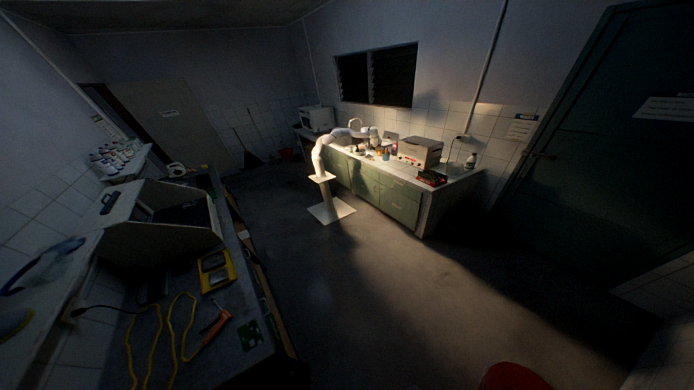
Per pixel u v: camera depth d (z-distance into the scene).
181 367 0.799
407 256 1.942
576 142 1.253
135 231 1.069
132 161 1.745
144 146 2.148
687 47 0.846
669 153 1.007
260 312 0.951
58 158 1.228
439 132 1.972
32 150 1.096
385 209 2.369
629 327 1.306
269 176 3.749
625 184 1.176
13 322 0.551
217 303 1.011
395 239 2.139
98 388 0.768
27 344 0.519
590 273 1.548
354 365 1.283
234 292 1.053
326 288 1.746
